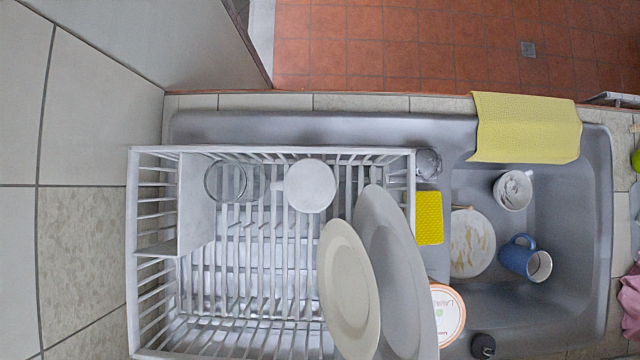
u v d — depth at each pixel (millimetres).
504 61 1329
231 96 415
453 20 1340
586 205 416
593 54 1328
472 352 376
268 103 414
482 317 425
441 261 397
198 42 536
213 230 385
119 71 311
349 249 295
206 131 409
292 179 307
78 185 258
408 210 290
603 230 396
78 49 247
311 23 1345
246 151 290
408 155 293
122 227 325
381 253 276
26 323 191
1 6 167
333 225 320
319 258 371
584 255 414
